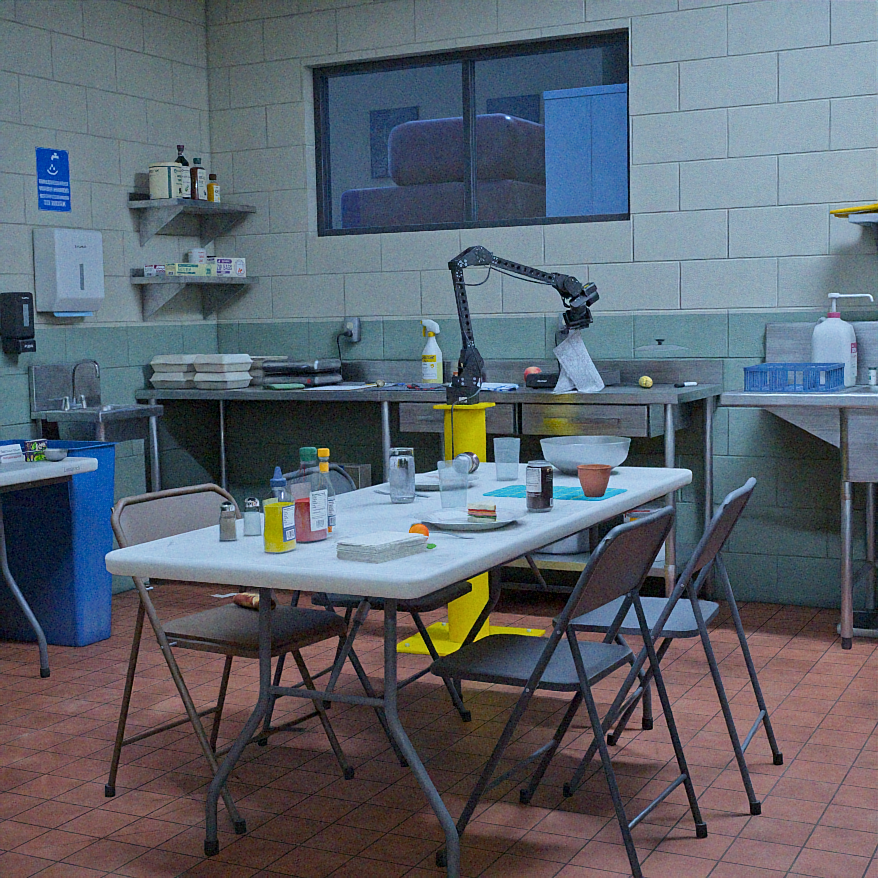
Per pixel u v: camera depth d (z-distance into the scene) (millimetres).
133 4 6206
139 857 3157
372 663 4862
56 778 3715
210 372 6155
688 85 5650
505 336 6124
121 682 4683
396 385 6086
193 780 3674
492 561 2860
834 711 4167
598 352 5933
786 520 5633
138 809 3466
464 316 5050
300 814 3406
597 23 5800
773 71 5490
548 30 5901
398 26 6221
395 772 3702
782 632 5186
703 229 5677
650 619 3510
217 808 3460
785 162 5502
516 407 5455
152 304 6280
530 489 3341
